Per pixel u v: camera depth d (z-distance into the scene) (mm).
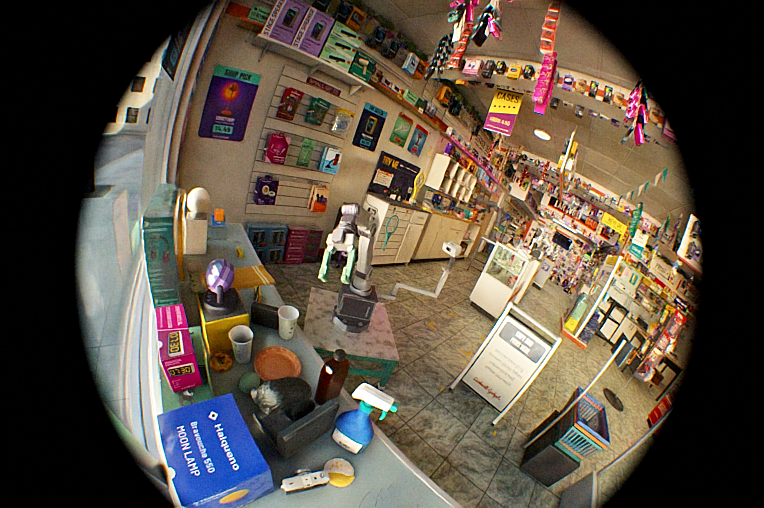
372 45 1646
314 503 346
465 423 1315
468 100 3084
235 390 525
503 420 1400
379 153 2657
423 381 1589
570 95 1302
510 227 8725
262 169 1795
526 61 1427
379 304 1657
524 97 2128
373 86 2037
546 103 1223
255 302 772
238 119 1399
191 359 334
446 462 1013
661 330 1471
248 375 539
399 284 1348
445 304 2879
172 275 434
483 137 4063
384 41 1754
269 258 2176
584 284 5584
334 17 1221
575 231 7560
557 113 2013
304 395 457
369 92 2079
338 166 2198
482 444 1172
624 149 1618
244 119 1435
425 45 1920
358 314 1281
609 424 1469
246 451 265
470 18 882
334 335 1208
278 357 701
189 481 167
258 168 1762
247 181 1762
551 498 780
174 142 901
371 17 1398
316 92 1712
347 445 494
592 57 855
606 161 2197
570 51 960
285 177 2001
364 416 456
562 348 2902
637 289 3736
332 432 518
